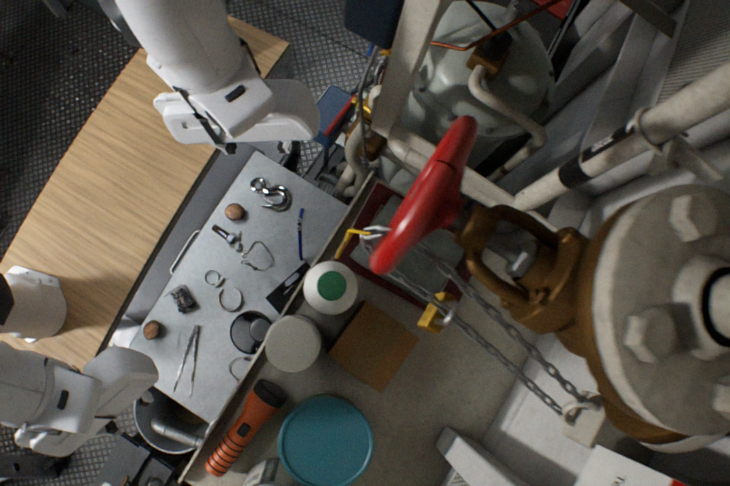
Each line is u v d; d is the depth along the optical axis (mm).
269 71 1114
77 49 1958
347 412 545
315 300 511
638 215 197
